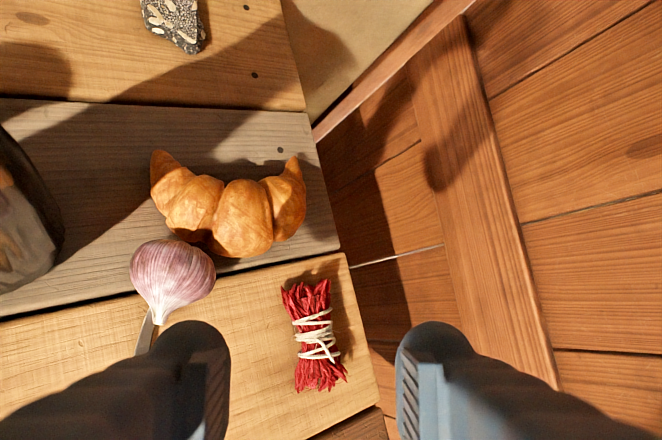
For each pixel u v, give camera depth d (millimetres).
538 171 409
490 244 449
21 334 222
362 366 338
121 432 76
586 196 370
